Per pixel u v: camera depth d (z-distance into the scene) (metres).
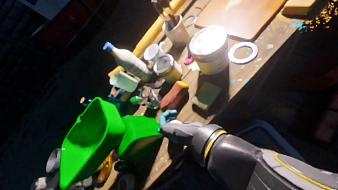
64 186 0.208
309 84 0.731
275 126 0.836
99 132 0.312
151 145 0.380
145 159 0.410
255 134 0.551
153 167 0.382
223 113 0.809
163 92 0.482
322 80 0.659
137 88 0.591
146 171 0.390
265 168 0.094
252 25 0.364
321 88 0.737
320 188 0.074
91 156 0.199
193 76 0.430
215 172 0.121
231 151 0.116
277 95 0.894
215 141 0.137
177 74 0.427
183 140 0.179
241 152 0.112
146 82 0.568
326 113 0.681
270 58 0.323
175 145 0.369
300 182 0.078
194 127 0.171
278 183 0.083
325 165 0.662
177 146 0.364
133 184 0.370
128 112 0.557
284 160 0.095
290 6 0.310
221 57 0.306
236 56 0.369
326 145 0.685
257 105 0.939
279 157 0.100
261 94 0.951
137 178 0.399
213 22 0.457
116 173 0.435
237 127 0.797
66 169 0.243
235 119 0.986
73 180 0.203
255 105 0.946
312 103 0.779
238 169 0.112
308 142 0.726
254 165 0.106
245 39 0.363
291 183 0.081
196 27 0.520
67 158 0.261
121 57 0.417
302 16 0.310
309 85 0.737
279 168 0.090
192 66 0.449
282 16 0.338
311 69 0.665
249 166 0.108
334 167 0.644
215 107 0.345
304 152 0.720
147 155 0.404
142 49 0.572
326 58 0.623
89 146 0.308
